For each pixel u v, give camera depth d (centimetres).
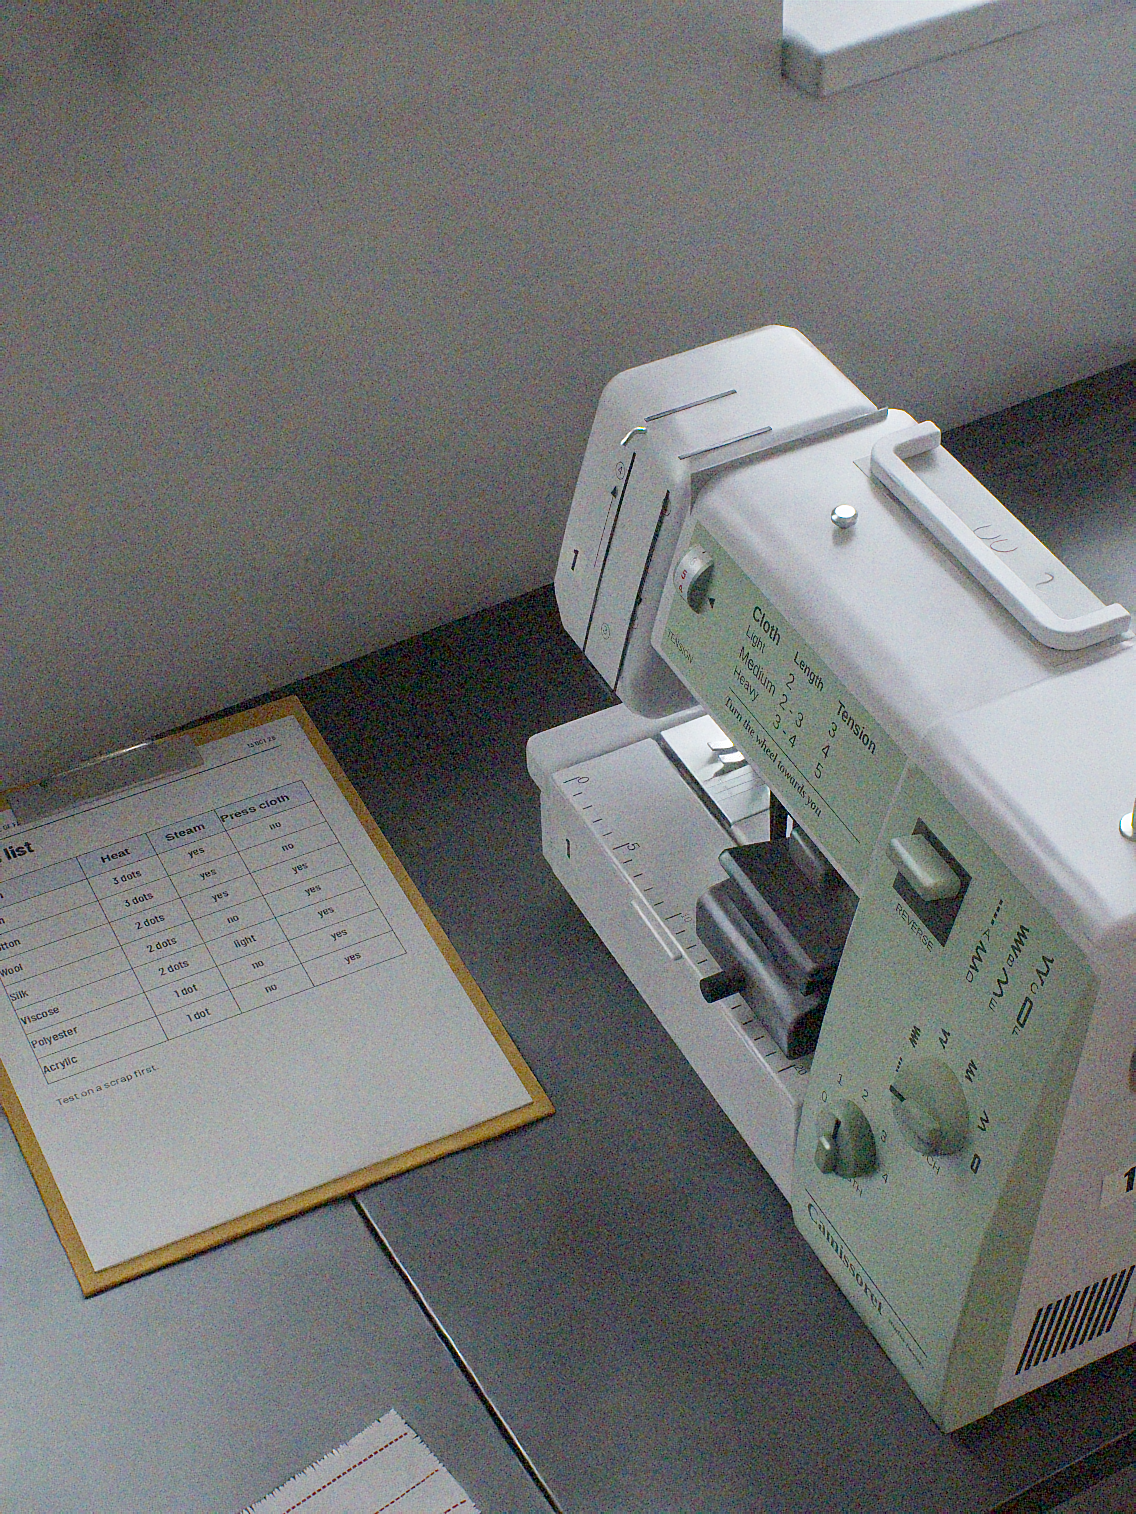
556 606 152.1
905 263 158.8
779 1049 116.9
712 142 145.9
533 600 152.5
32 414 134.1
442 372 145.9
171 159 129.5
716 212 149.0
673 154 145.0
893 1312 111.6
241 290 136.1
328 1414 114.5
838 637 107.0
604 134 141.8
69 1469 112.9
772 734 111.3
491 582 157.1
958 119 154.0
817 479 113.5
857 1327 117.0
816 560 109.7
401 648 149.8
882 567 109.3
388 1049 128.3
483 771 142.6
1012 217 161.0
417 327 143.2
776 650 110.4
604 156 142.7
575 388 151.4
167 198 130.7
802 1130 114.8
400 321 142.3
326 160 134.0
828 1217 114.8
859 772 106.4
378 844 138.4
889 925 105.7
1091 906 95.6
